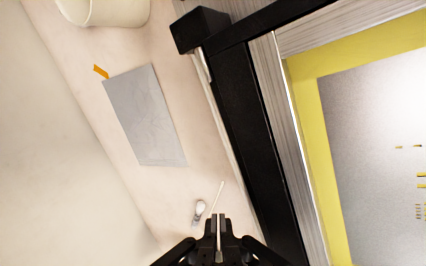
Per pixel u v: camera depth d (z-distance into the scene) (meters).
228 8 0.172
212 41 0.132
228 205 0.318
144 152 0.362
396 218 0.143
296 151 0.138
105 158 0.433
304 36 0.108
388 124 0.121
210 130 0.269
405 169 0.127
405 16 0.099
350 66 0.118
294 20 0.107
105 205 0.419
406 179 0.129
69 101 0.390
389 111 0.118
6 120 0.313
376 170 0.135
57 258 0.342
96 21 0.195
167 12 0.226
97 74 0.330
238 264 0.142
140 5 0.219
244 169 0.179
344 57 0.117
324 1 0.097
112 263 0.415
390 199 0.139
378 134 0.126
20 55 0.338
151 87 0.286
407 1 0.085
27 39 0.349
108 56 0.300
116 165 0.431
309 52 0.124
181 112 0.280
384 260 0.161
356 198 0.150
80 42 0.315
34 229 0.323
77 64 0.343
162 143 0.328
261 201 0.172
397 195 0.136
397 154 0.126
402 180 0.131
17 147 0.319
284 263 0.149
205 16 0.138
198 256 0.150
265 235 0.203
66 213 0.361
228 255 0.151
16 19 0.340
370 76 0.115
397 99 0.114
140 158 0.377
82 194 0.387
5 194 0.301
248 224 0.315
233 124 0.152
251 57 0.130
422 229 0.138
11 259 0.297
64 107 0.382
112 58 0.298
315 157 0.151
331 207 0.163
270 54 0.120
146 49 0.261
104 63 0.310
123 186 0.458
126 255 0.442
